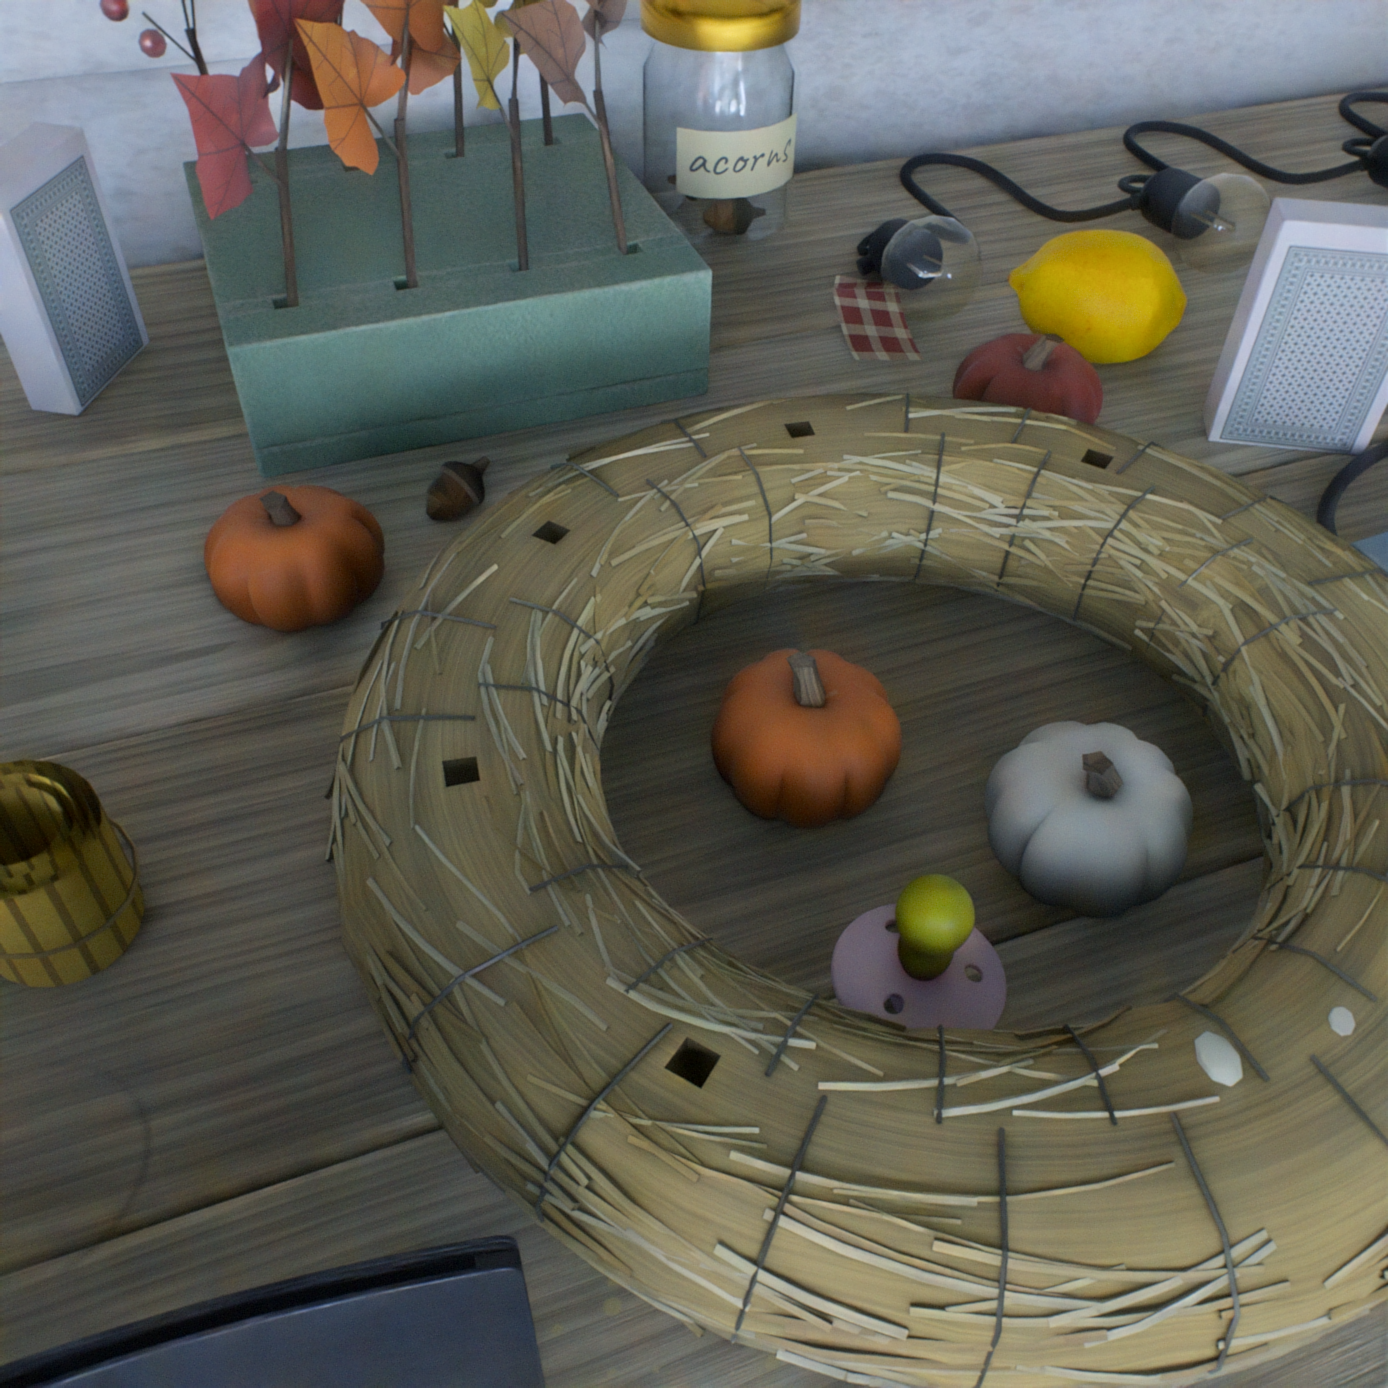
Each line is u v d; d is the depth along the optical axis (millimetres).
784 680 358
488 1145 262
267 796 370
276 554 395
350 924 296
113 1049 313
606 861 298
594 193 534
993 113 743
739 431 419
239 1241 280
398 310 462
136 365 536
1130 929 343
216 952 333
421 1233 282
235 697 399
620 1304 272
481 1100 259
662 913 289
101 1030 316
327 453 482
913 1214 237
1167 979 332
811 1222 236
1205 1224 237
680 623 401
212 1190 289
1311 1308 238
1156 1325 233
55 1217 284
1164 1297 233
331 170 546
